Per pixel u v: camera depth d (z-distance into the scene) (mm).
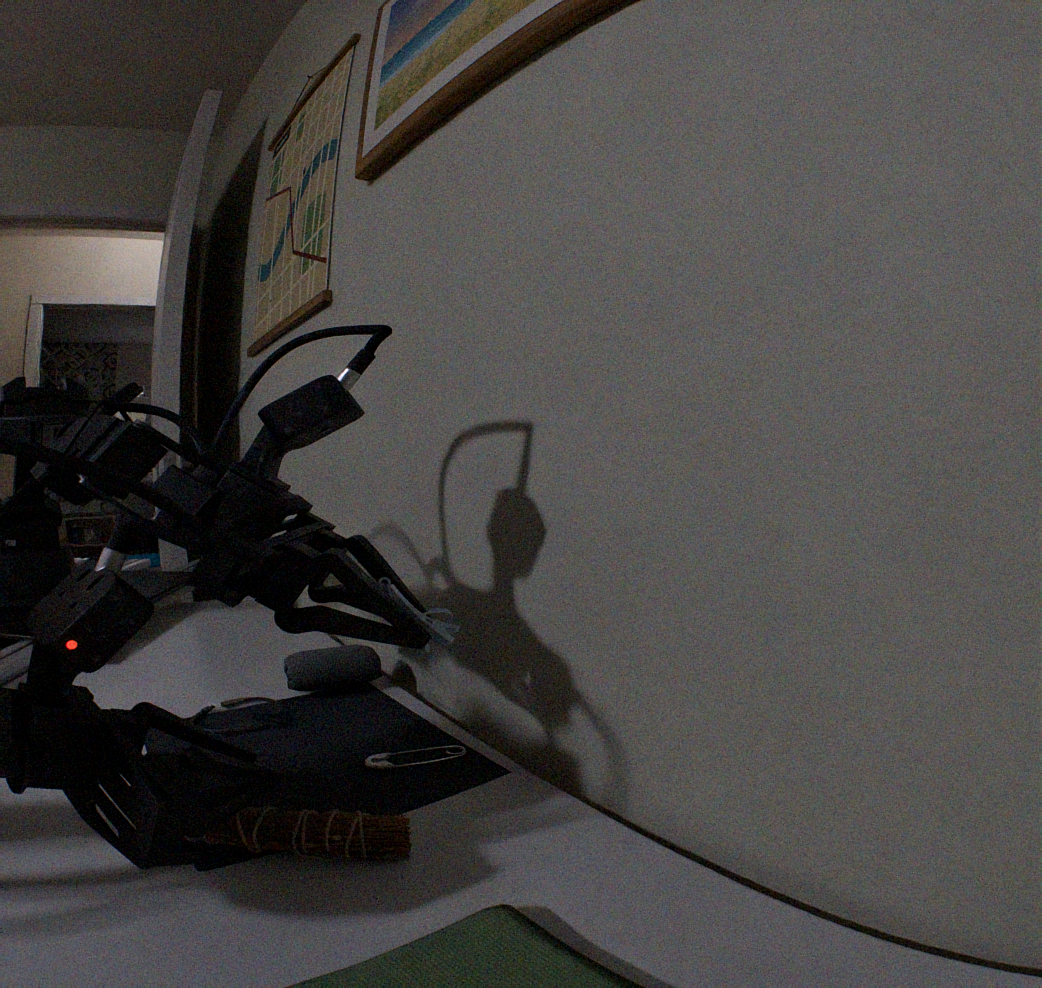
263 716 432
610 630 331
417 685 543
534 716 396
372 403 571
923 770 183
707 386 267
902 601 197
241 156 1233
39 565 626
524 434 382
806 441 229
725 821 264
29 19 617
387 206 527
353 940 196
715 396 264
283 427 280
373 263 556
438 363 463
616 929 206
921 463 189
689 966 172
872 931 179
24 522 629
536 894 238
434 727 444
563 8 271
